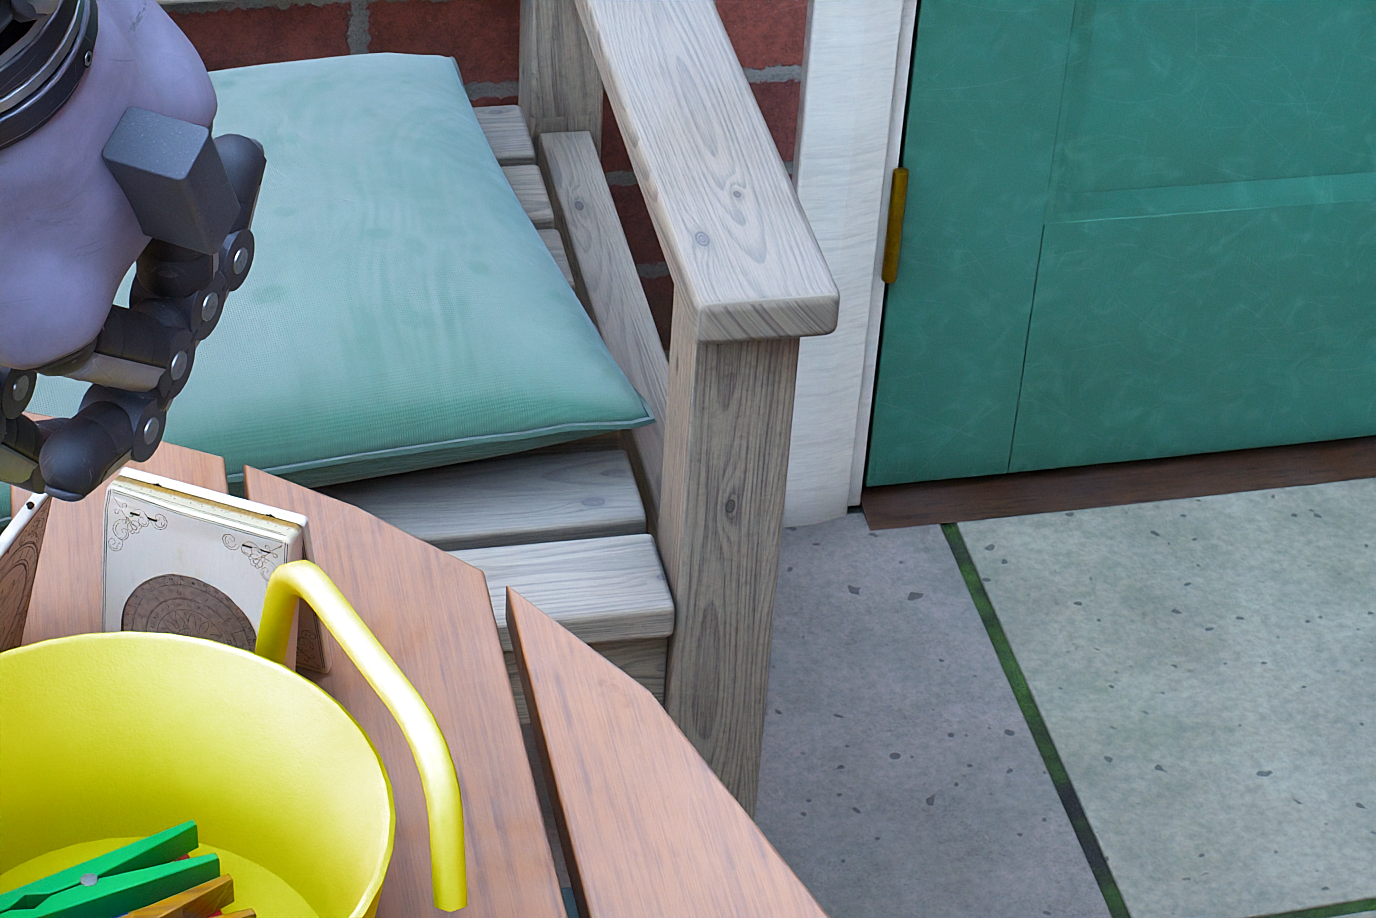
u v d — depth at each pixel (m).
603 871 0.836
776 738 1.917
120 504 0.848
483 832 0.844
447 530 1.405
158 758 0.813
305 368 1.377
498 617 1.354
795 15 1.904
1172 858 1.852
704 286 1.264
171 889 0.787
